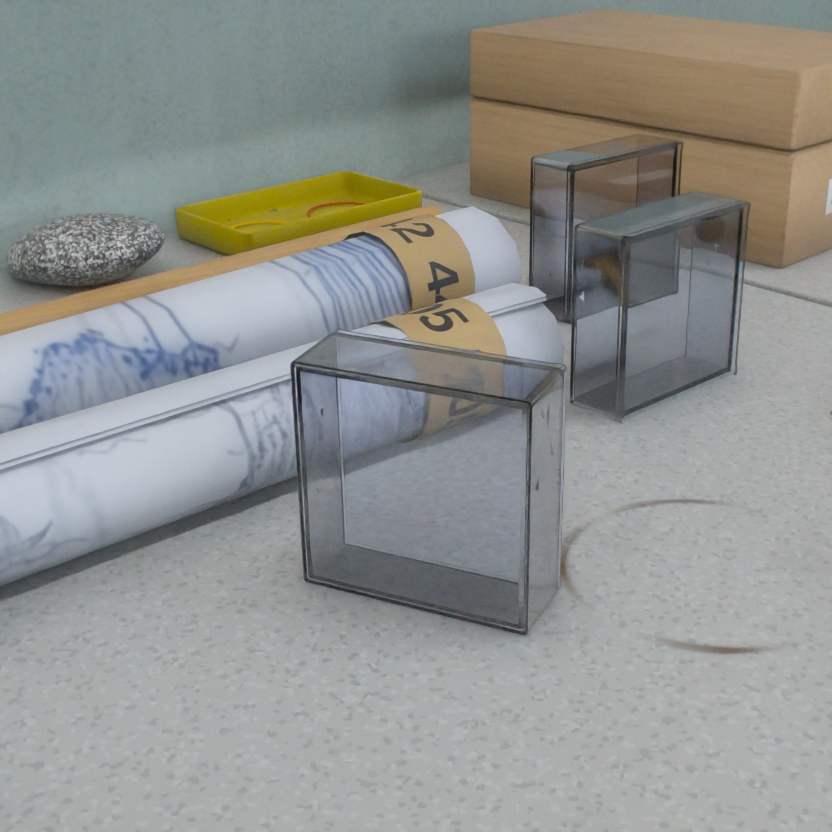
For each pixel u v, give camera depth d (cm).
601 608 45.7
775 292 75.9
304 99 94.3
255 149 92.8
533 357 59.7
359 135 98.7
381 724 39.9
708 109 80.0
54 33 80.3
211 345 58.1
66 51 81.2
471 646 43.7
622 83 84.0
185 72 87.2
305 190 93.6
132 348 55.9
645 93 82.9
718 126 79.8
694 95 80.4
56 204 83.8
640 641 43.8
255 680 42.1
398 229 67.1
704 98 79.9
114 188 86.2
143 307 57.8
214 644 44.0
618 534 50.4
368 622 45.1
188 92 87.8
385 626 44.8
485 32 91.0
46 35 80.0
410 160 102.9
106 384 54.8
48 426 48.0
